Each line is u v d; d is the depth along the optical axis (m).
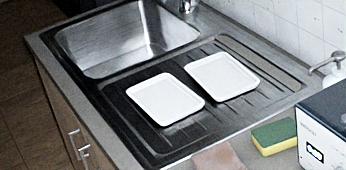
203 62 1.521
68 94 1.514
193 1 1.743
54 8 4.358
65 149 2.797
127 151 1.264
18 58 3.740
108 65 1.955
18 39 3.998
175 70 1.530
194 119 1.325
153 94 1.439
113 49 1.980
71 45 1.902
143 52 1.989
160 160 1.214
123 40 1.986
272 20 1.510
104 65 1.960
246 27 1.660
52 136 2.910
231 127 1.269
